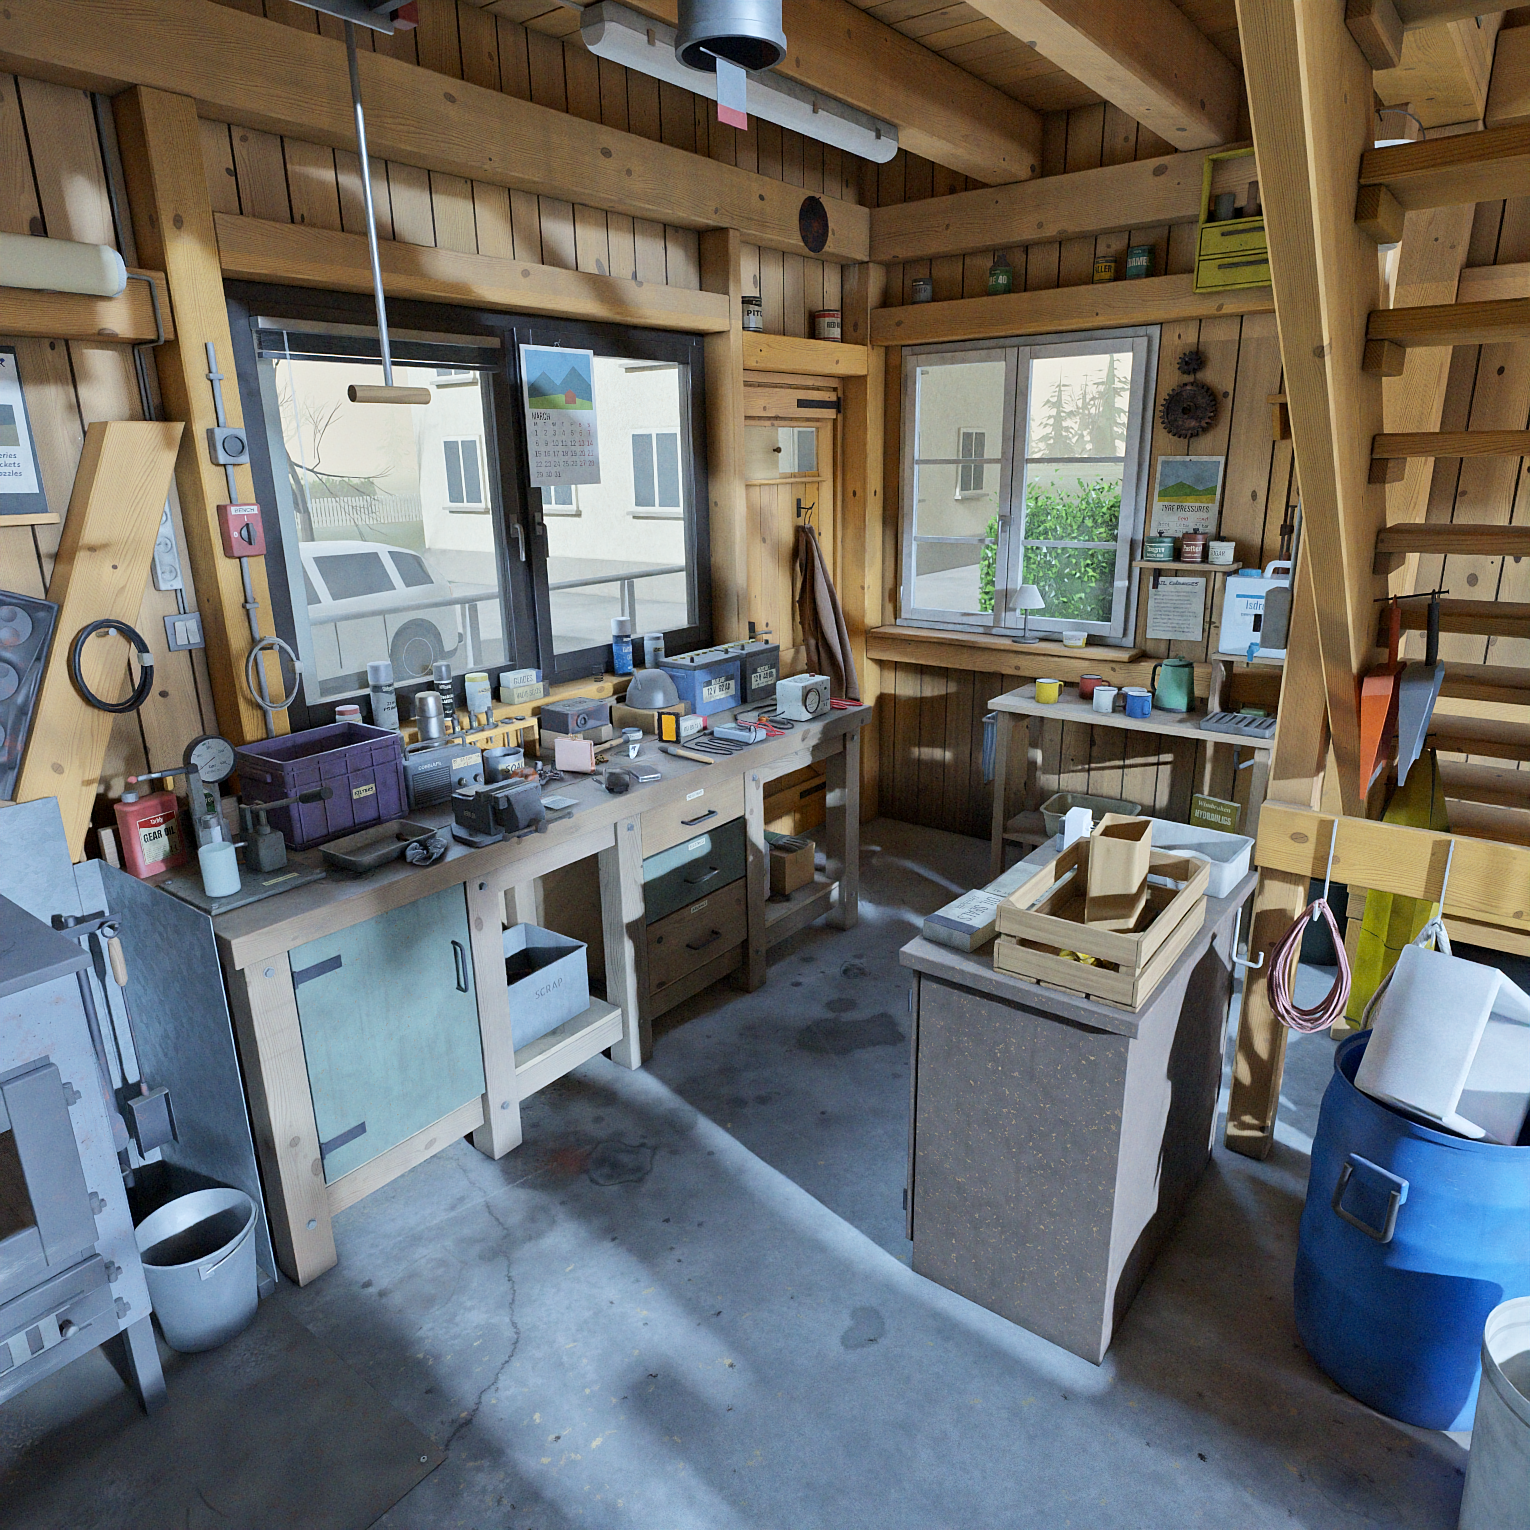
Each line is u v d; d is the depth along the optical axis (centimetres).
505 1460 186.7
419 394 124.8
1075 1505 176.9
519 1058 275.8
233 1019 232.4
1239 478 378.4
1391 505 334.8
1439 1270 178.9
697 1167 262.6
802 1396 198.3
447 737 276.7
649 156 328.2
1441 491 342.2
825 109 290.8
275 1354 209.4
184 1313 205.9
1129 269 374.7
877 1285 224.3
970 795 478.7
